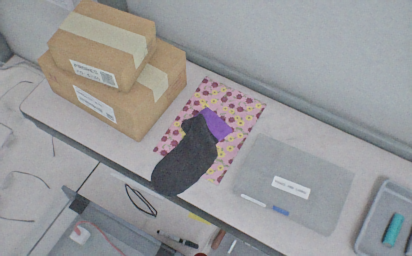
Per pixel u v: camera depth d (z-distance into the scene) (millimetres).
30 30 1491
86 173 1455
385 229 829
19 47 1653
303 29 861
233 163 899
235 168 894
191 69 1020
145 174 885
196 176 873
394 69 822
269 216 843
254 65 1024
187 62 1031
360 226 834
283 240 820
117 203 1403
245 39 970
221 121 938
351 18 783
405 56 786
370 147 920
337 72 904
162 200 1409
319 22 827
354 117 985
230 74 995
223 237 1301
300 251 810
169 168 882
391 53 797
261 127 943
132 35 832
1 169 1460
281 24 880
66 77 872
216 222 859
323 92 973
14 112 1529
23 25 1489
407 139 952
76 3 1210
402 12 722
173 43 1027
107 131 935
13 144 1508
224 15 945
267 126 944
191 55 1016
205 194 865
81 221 1255
